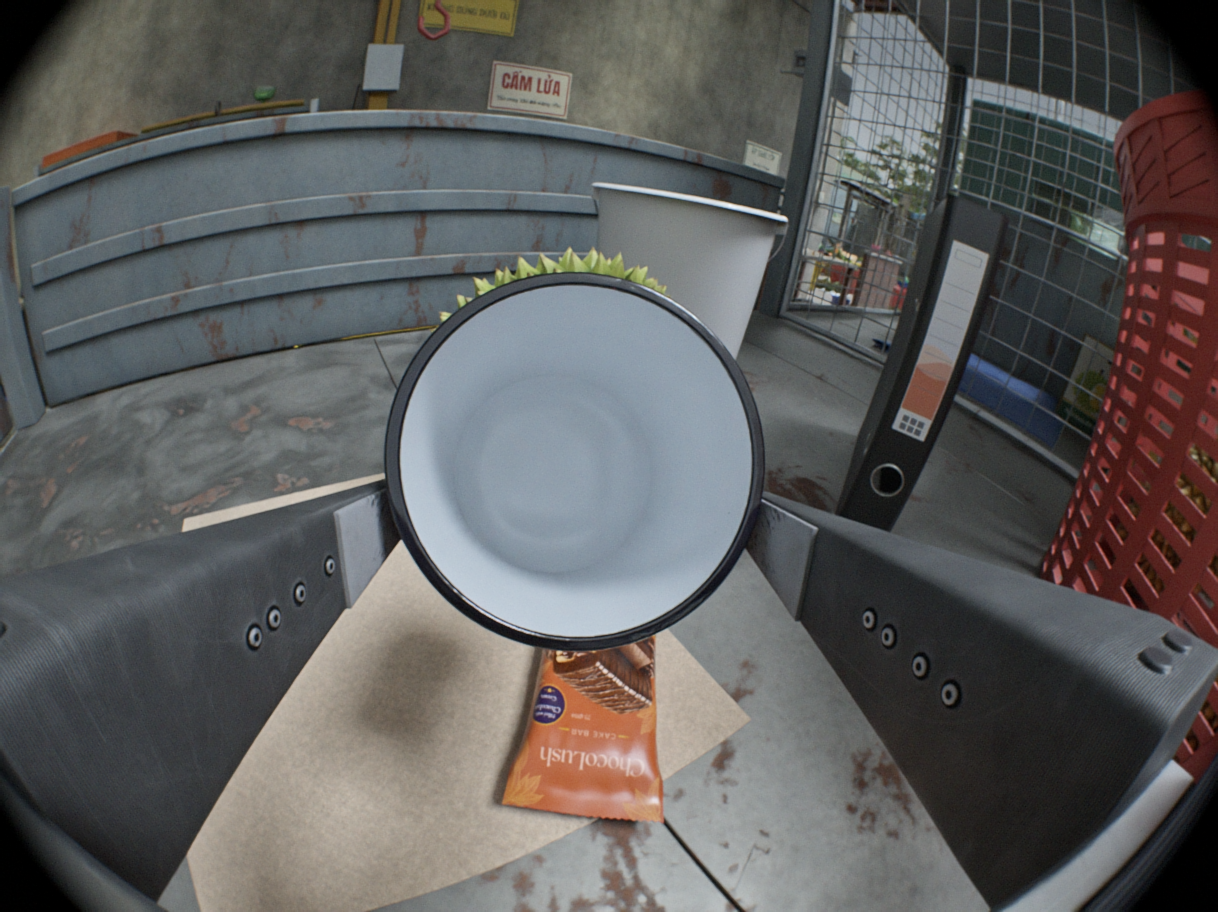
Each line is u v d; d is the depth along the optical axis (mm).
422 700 236
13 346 291
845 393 769
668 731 241
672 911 152
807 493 480
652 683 245
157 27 860
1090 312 1053
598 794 191
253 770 169
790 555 88
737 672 285
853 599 65
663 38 2350
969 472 581
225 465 387
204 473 369
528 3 1857
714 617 326
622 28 2195
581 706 225
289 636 57
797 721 253
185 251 471
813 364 882
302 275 600
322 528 70
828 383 801
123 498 310
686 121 2800
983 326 1467
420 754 208
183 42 1016
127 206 375
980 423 780
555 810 182
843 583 69
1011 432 720
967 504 501
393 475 88
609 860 176
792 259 1095
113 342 448
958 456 623
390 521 100
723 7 2367
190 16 946
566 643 91
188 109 1254
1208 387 125
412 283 716
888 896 145
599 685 238
